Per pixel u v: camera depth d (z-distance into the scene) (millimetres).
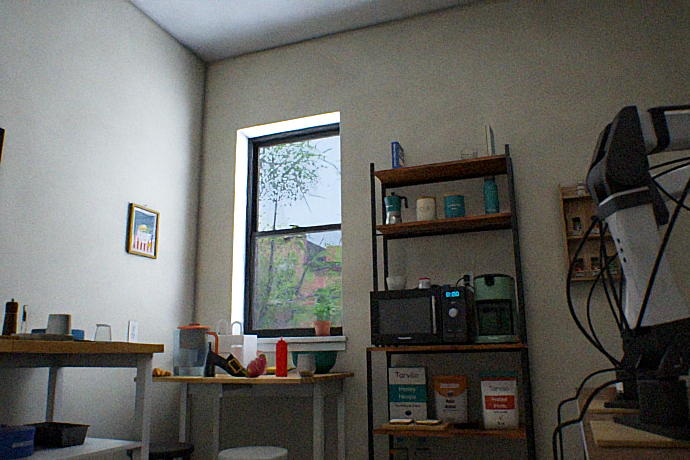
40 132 2456
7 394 2179
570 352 2635
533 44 3017
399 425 2471
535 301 2741
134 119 3074
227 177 3565
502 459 2643
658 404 712
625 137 777
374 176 2915
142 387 2132
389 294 2593
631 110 785
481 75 3088
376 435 2885
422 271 2979
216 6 3192
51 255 2457
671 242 2573
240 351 2868
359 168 3240
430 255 2982
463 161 2744
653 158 2677
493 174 2891
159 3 3147
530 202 2849
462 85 3117
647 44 2796
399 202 2911
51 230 2469
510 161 2865
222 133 3654
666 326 726
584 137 2817
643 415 731
